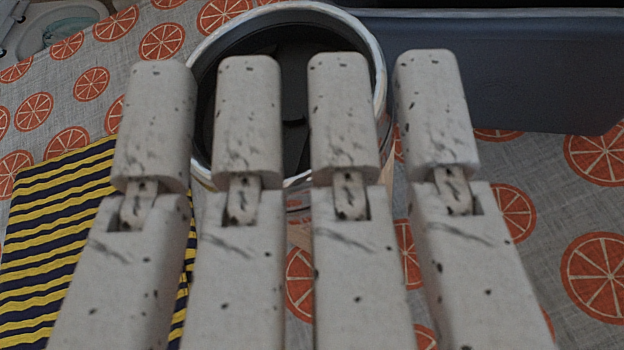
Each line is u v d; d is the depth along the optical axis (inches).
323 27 5.81
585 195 10.09
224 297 2.34
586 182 10.21
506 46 7.77
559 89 8.78
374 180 3.23
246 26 5.97
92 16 47.70
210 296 2.34
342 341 2.16
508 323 2.21
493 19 6.69
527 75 8.53
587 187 10.16
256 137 3.03
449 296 2.36
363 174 3.10
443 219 2.68
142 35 16.21
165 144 3.02
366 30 5.26
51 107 15.77
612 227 9.66
